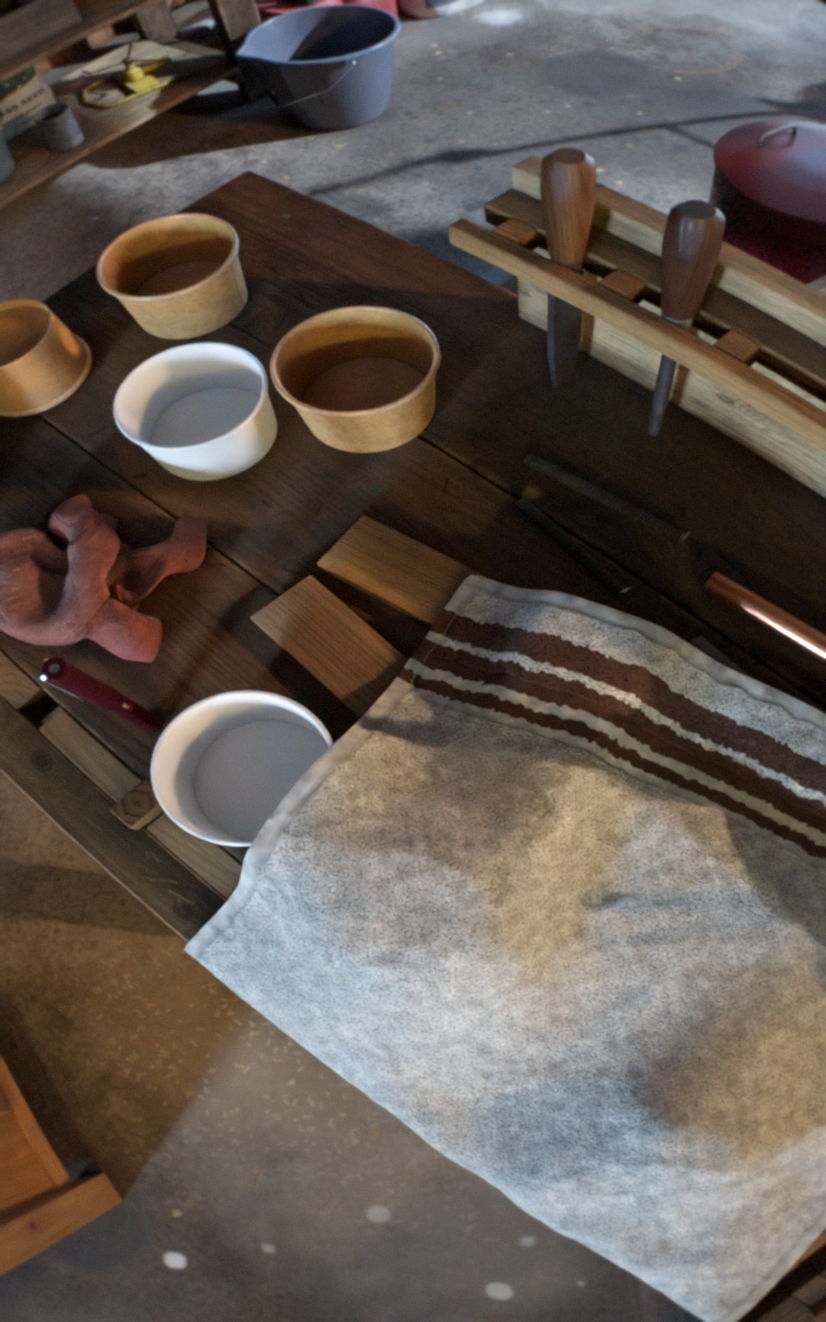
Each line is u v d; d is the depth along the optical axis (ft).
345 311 1.961
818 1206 1.535
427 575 1.954
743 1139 1.483
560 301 1.760
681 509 2.000
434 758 1.779
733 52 6.290
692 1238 1.510
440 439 2.090
